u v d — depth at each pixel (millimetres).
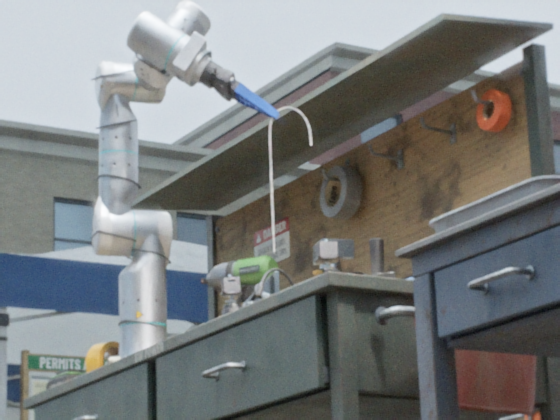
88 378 3968
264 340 3224
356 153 4081
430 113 3808
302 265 4261
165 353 3625
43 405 4224
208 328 3431
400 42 3464
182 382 3526
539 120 3432
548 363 3280
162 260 4104
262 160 4290
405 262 3837
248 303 3316
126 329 4042
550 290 2468
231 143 4110
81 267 8914
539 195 2480
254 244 4506
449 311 2692
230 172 4375
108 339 11879
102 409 3889
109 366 3865
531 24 3461
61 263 8856
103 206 4109
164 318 4075
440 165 3750
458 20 3354
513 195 2600
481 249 2628
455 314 2676
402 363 3095
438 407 2695
